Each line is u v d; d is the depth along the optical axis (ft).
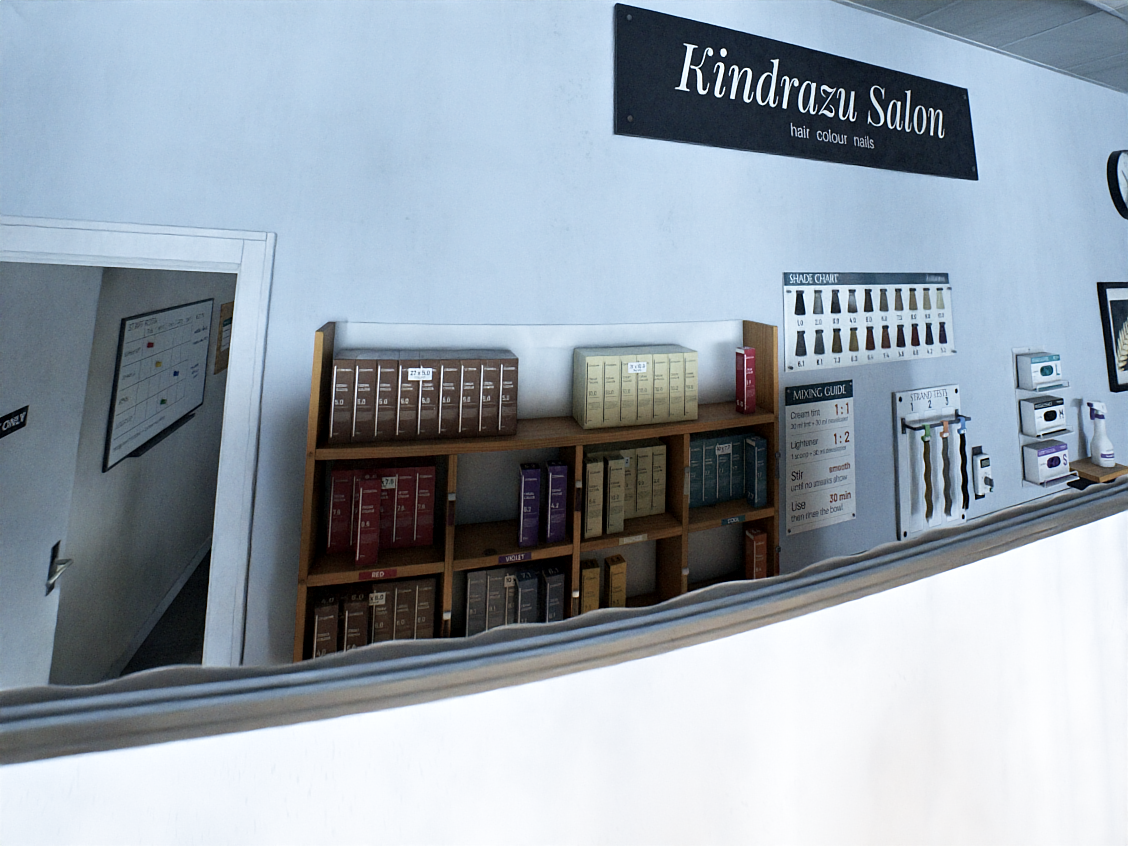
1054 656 1.738
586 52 4.239
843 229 4.856
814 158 4.752
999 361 5.358
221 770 0.990
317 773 1.039
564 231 3.931
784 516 4.152
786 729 1.364
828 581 1.409
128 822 0.938
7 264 3.882
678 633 1.234
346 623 2.714
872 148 5.034
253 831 0.976
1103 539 1.932
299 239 3.330
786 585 1.397
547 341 3.731
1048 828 1.612
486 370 3.241
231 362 3.081
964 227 5.490
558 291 3.841
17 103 2.909
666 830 1.232
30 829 0.880
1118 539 1.935
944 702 1.580
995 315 5.450
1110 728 1.794
